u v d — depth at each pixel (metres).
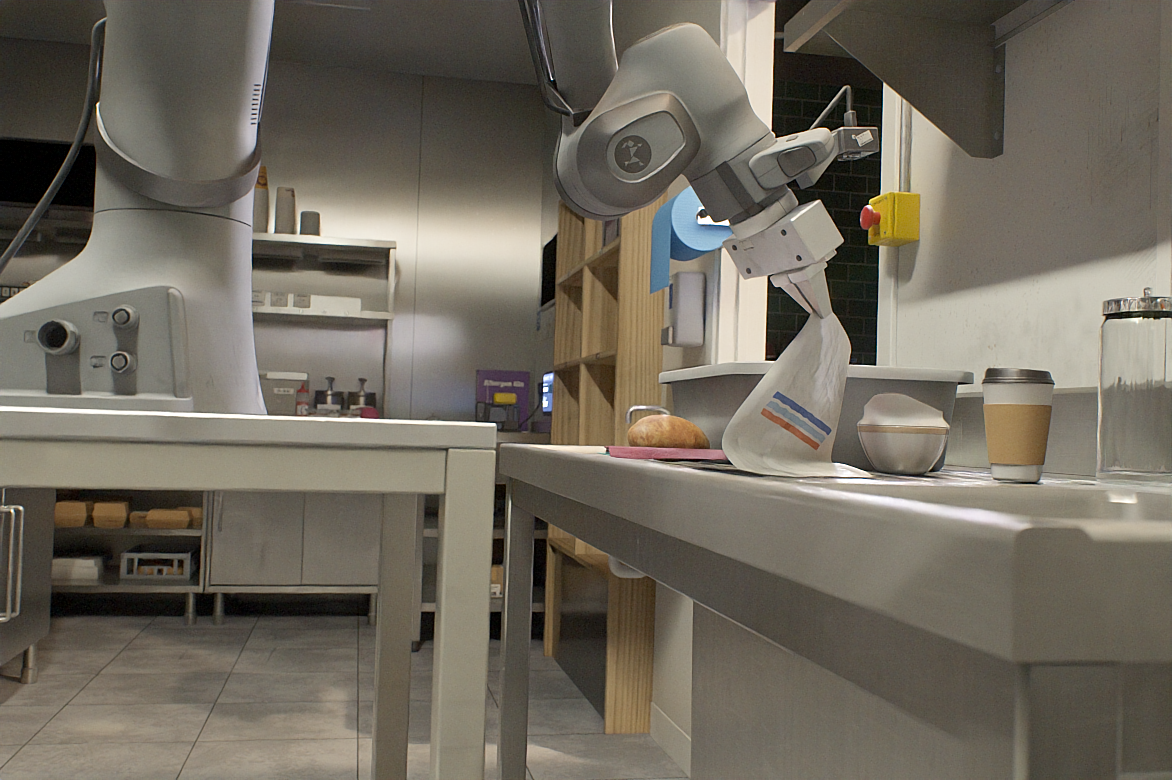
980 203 1.742
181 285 0.789
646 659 3.527
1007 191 1.670
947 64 1.702
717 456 1.102
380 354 5.937
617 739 3.441
